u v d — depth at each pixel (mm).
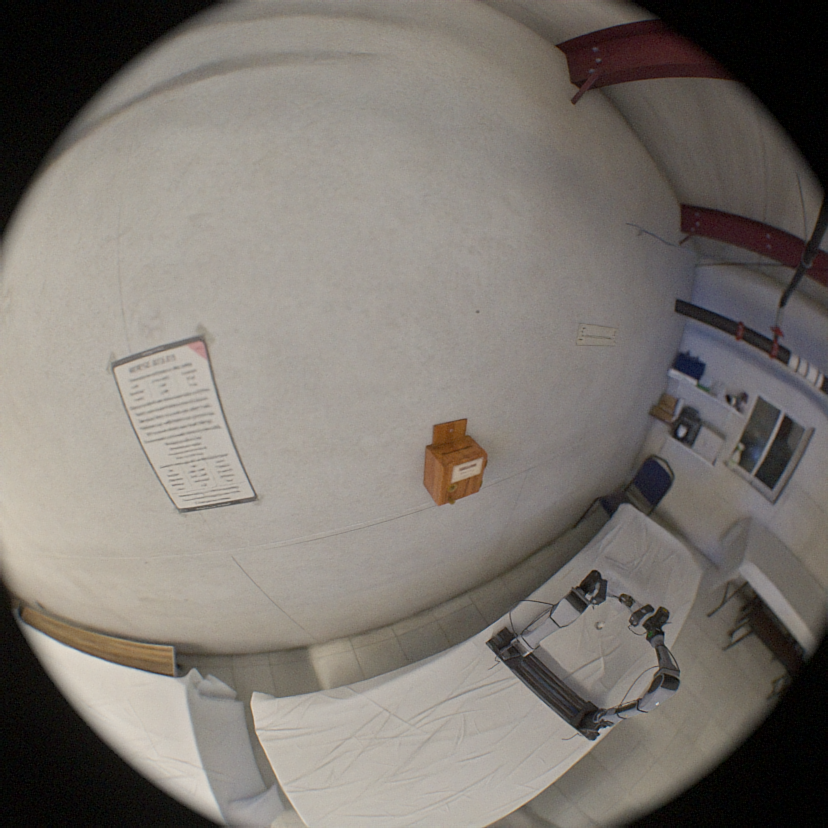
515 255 581
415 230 459
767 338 582
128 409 321
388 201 406
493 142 396
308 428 563
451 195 444
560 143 437
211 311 358
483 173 437
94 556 307
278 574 737
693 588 730
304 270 410
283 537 672
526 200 510
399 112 296
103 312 214
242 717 456
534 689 545
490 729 440
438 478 699
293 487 613
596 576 748
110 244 163
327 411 566
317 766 244
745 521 987
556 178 501
